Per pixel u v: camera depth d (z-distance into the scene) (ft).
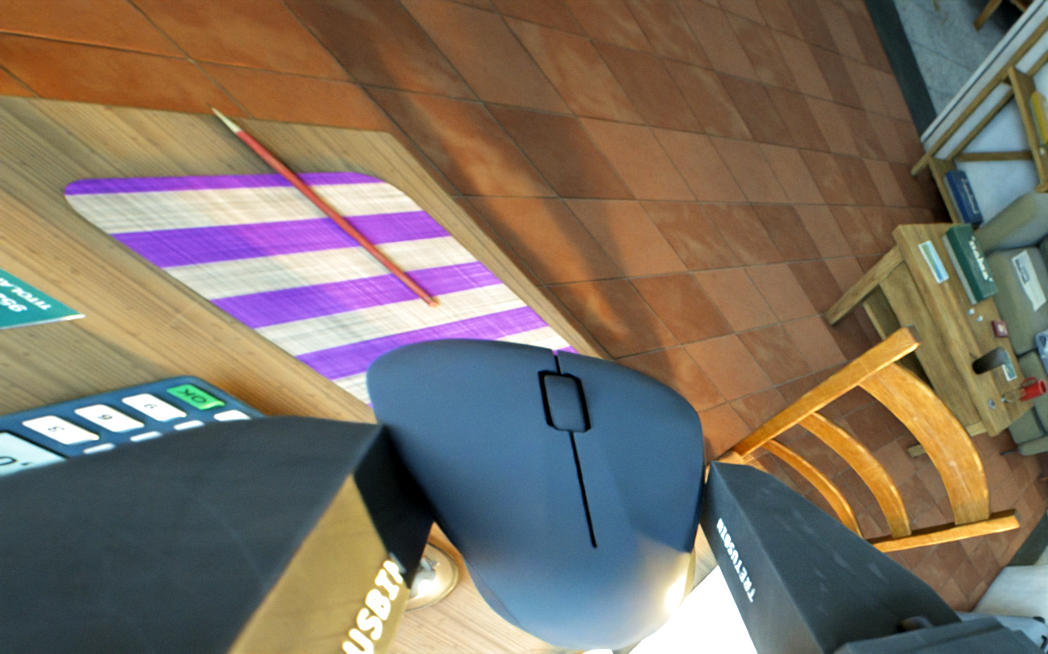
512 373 0.232
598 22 3.480
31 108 0.680
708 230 4.084
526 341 1.113
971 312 4.570
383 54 2.614
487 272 1.064
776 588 0.209
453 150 2.820
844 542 0.261
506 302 1.087
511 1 3.078
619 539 0.236
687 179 3.958
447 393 0.212
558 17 3.282
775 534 0.238
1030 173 6.303
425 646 0.962
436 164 2.758
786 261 4.730
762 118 4.589
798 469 2.522
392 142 0.961
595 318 3.367
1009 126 6.044
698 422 0.302
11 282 0.662
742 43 4.453
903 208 6.309
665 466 0.262
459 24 2.870
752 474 0.297
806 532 0.254
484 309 1.056
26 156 0.675
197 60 2.157
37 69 1.868
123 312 0.726
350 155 0.916
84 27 1.948
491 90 2.974
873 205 5.829
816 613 0.192
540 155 3.159
